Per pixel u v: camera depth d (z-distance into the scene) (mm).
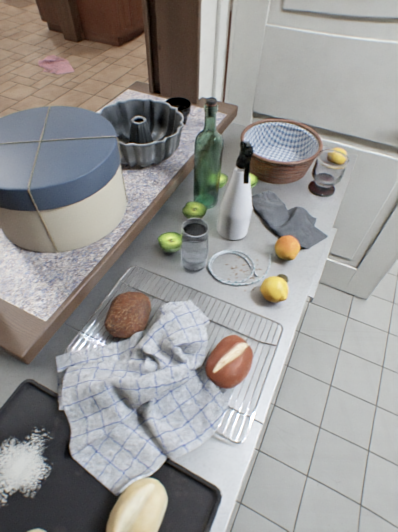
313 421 1479
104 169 717
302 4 1084
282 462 1383
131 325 707
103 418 624
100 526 548
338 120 1271
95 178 705
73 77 3538
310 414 1497
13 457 606
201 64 1187
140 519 513
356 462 1383
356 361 1648
